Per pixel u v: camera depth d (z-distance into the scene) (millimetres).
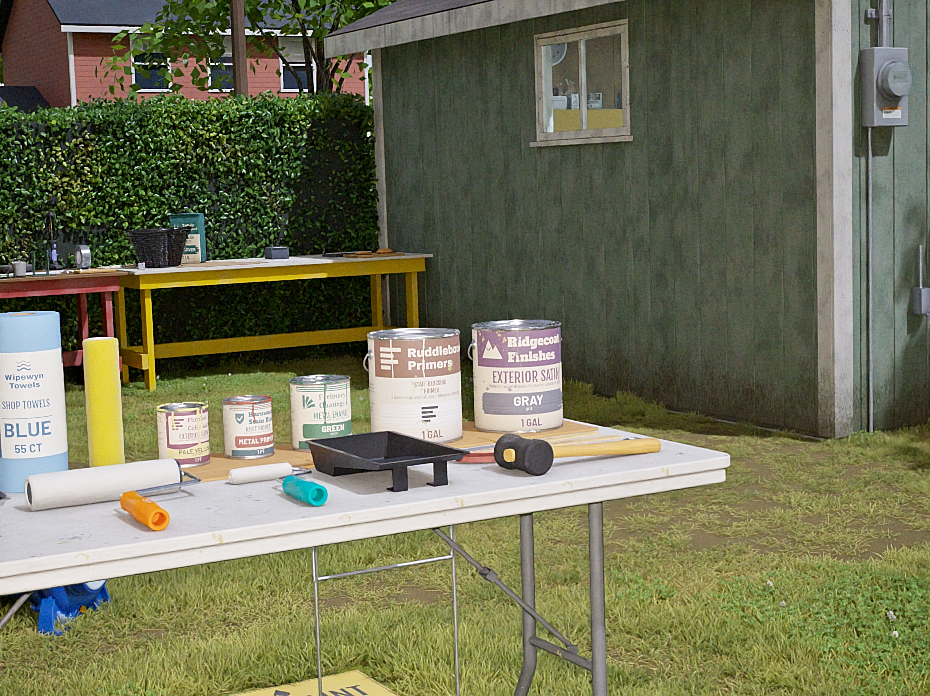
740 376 7433
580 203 8493
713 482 2600
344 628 4116
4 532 2196
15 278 8645
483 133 9329
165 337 9971
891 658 3797
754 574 4673
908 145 6984
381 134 10457
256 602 4508
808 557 4895
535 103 8806
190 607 4512
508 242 9180
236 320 10175
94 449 2587
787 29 6958
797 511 5538
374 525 2288
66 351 9433
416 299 9990
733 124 7330
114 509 2330
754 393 7356
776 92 7054
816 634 3922
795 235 7020
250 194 10171
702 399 7700
